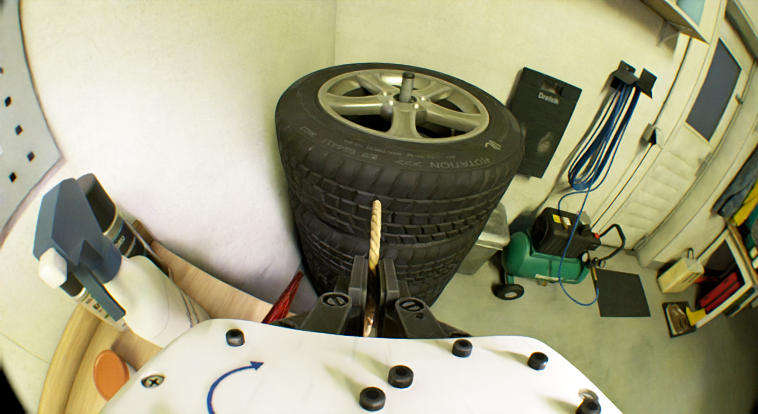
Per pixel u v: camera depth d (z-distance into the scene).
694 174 0.905
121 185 0.242
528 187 1.170
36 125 0.073
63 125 0.121
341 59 0.962
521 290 1.102
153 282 0.145
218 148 0.472
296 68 0.706
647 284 1.239
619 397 0.664
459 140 0.500
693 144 0.805
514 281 1.289
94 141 0.179
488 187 0.454
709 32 0.329
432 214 0.457
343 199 0.458
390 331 0.082
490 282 1.278
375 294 0.121
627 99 0.693
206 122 0.416
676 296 1.107
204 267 0.475
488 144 0.492
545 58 0.768
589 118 0.856
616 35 0.600
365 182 0.411
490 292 1.231
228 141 0.500
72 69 0.112
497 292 1.170
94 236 0.093
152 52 0.239
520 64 0.814
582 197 1.119
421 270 0.609
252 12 0.430
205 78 0.377
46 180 0.103
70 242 0.061
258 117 0.593
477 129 0.552
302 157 0.445
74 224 0.071
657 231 1.274
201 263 0.464
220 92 0.431
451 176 0.414
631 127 0.801
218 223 0.516
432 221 0.467
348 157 0.412
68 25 0.078
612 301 1.155
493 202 0.529
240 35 0.426
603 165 0.876
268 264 0.809
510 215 1.318
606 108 0.800
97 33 0.130
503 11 0.704
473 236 0.630
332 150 0.421
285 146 0.483
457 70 0.897
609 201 1.084
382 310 0.091
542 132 0.902
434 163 0.421
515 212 1.296
